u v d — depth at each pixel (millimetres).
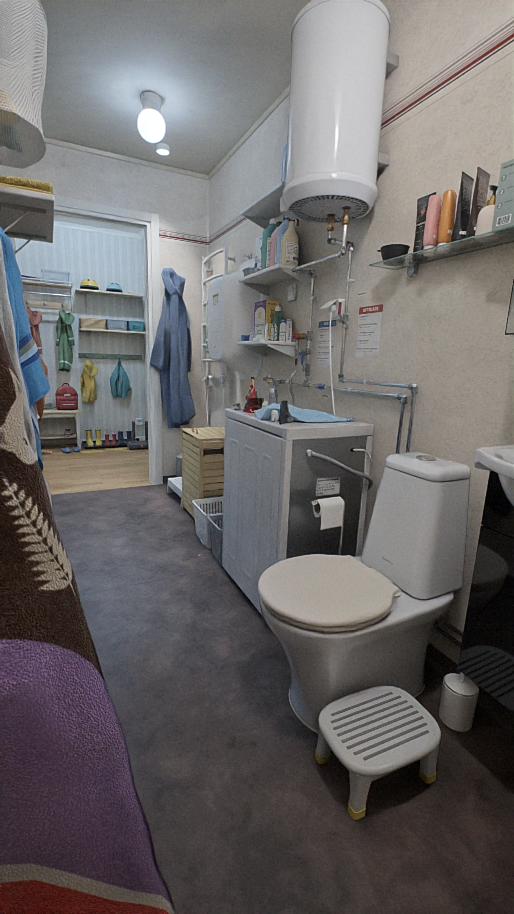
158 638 1658
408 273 1526
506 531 1004
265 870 918
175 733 1243
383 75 1482
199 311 3480
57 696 324
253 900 866
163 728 1258
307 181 1499
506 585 1013
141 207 3127
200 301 3466
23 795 325
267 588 1215
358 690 1271
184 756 1173
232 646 1628
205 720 1292
